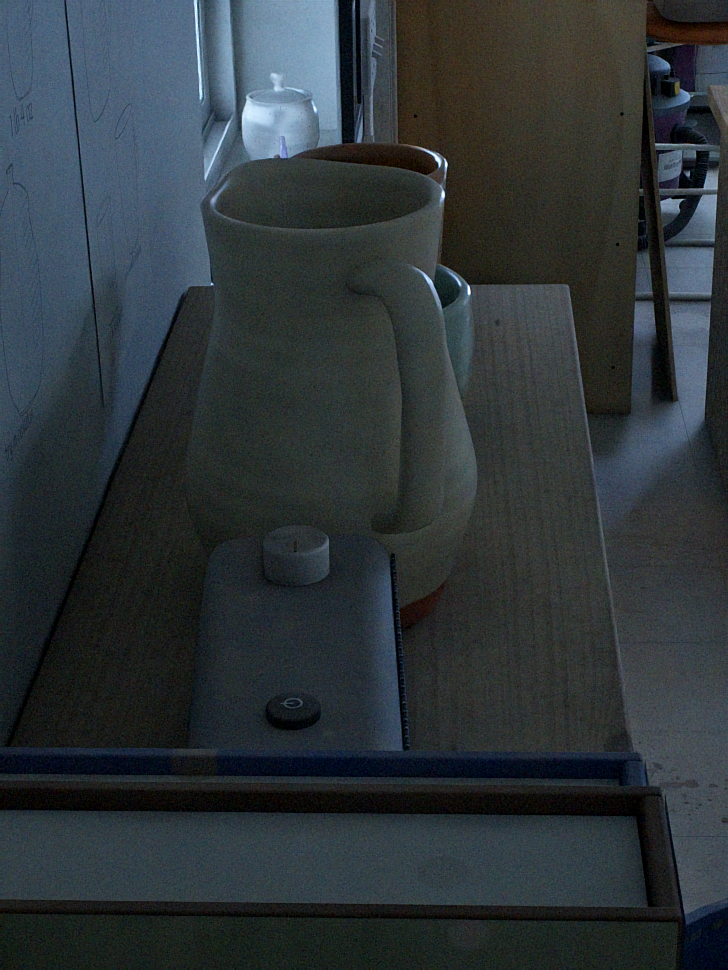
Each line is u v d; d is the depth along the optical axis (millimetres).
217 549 663
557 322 1047
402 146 1027
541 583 778
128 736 682
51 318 756
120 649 738
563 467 878
